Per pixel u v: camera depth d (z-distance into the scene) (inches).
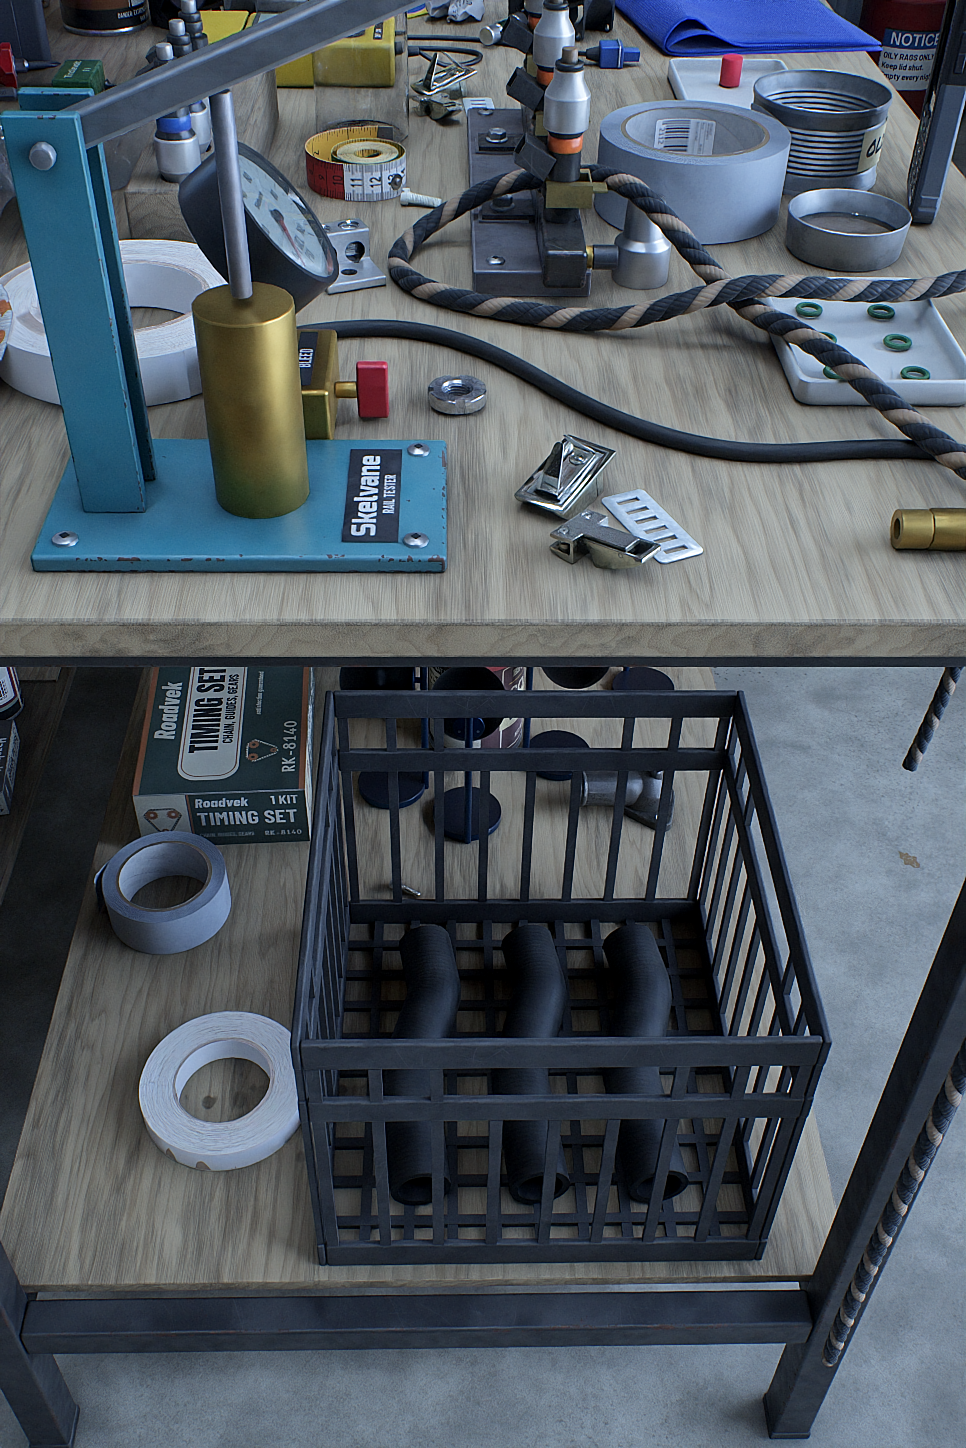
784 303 27.71
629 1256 39.14
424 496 21.65
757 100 32.24
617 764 43.57
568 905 48.20
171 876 50.21
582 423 24.12
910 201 31.27
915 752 38.03
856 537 21.57
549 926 48.76
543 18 29.01
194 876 50.07
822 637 20.08
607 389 25.08
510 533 21.47
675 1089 33.41
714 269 26.46
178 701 53.33
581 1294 39.17
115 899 47.02
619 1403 44.76
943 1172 51.26
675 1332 38.71
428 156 34.01
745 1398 44.95
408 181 32.71
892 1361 45.94
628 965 45.17
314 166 31.62
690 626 19.88
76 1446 43.46
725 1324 38.60
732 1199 40.96
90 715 69.73
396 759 43.20
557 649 20.12
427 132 35.33
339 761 43.22
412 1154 39.67
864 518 21.98
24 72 37.30
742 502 22.27
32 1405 40.93
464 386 24.57
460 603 20.06
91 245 18.26
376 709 41.75
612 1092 41.88
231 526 20.91
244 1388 44.89
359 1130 42.47
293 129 35.31
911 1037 30.55
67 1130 42.28
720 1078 44.13
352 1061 32.26
